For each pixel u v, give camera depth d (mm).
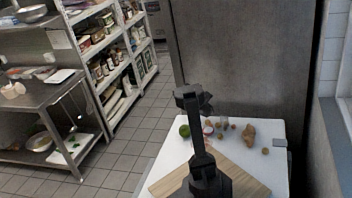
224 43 1299
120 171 2393
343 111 1070
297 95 1344
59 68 2428
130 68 3364
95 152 2674
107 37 2760
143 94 3483
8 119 2401
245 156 1175
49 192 2319
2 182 2525
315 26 1295
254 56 1293
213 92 1479
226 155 1199
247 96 1431
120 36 3765
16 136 2479
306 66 1248
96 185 2299
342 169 860
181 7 1260
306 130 1554
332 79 1145
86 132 2671
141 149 2598
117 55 3048
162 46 4931
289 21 1158
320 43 1160
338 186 829
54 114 2830
